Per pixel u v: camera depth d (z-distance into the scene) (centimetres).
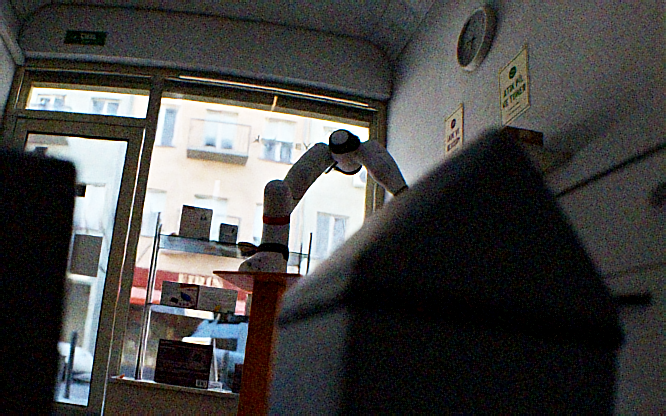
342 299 53.3
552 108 161.8
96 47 343.1
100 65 352.3
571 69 152.9
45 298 51.1
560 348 52.0
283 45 342.4
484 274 52.1
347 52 341.8
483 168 53.0
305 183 197.7
